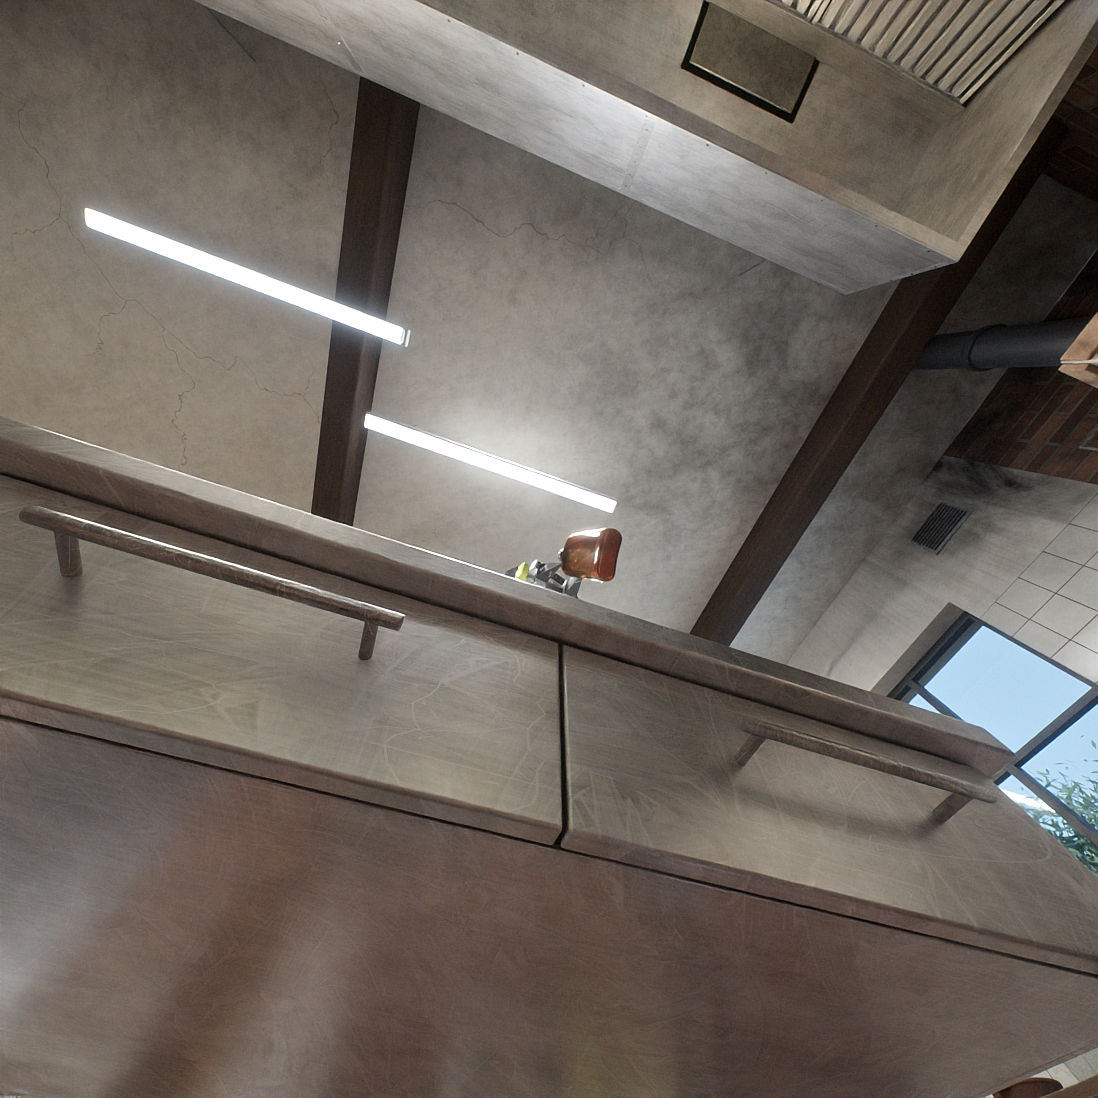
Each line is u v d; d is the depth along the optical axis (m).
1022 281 2.051
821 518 2.583
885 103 1.426
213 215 2.003
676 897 0.238
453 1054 0.339
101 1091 0.392
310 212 1.991
